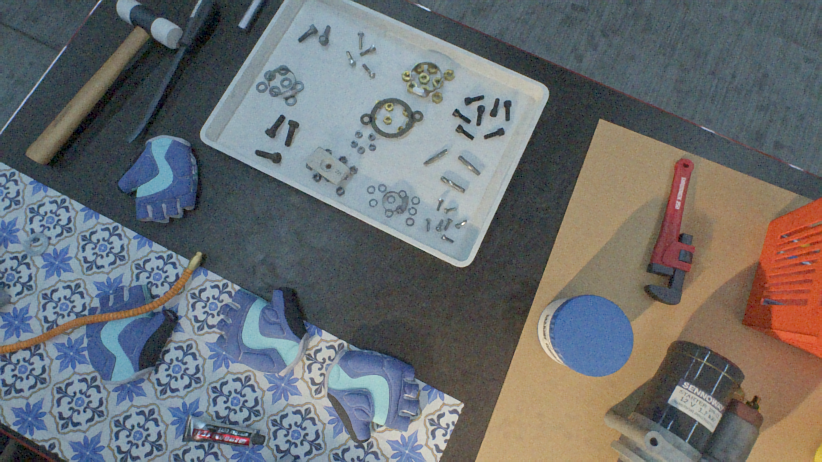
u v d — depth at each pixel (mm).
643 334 543
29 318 549
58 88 621
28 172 593
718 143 604
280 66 622
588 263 563
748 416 464
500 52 634
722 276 559
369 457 514
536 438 517
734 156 600
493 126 604
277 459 514
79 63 629
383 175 588
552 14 1569
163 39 605
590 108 615
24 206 581
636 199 582
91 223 576
